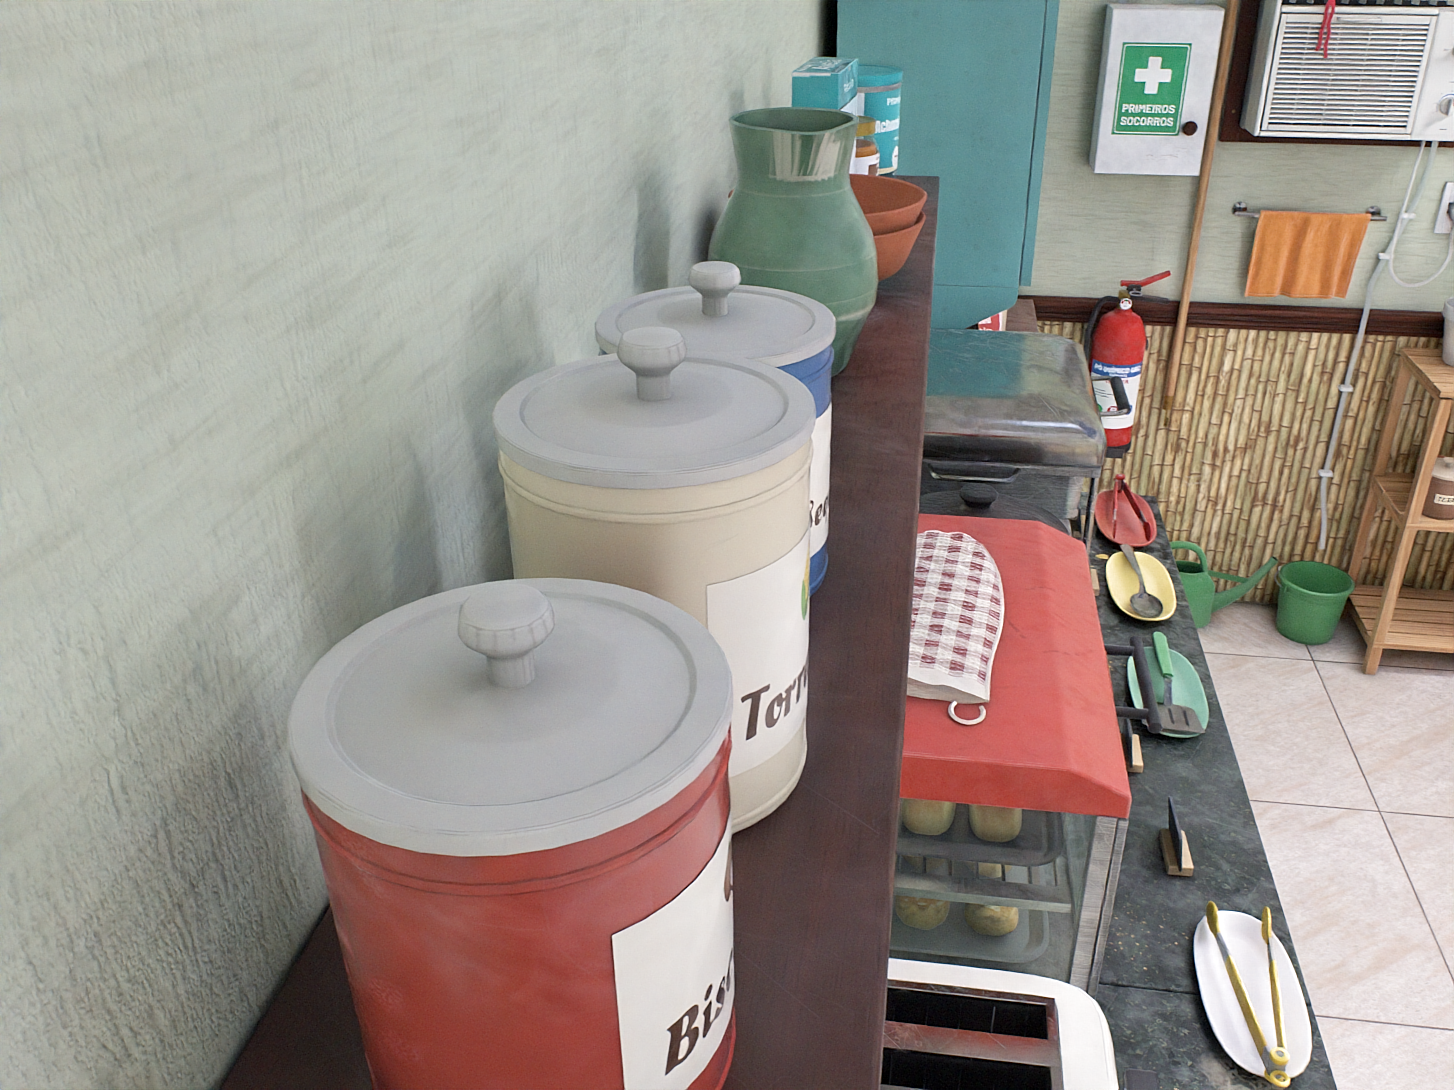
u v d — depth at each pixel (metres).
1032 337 1.877
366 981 0.311
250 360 0.366
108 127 0.296
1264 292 2.992
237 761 0.374
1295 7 2.610
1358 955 2.332
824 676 0.556
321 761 0.290
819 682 0.552
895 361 0.914
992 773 0.940
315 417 0.408
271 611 0.388
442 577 0.528
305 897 0.423
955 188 1.974
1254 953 1.203
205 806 0.358
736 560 0.408
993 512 1.474
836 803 0.480
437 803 0.276
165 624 0.333
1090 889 0.979
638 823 0.283
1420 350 3.016
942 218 1.999
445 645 0.329
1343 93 2.672
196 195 0.334
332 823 0.286
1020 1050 0.892
